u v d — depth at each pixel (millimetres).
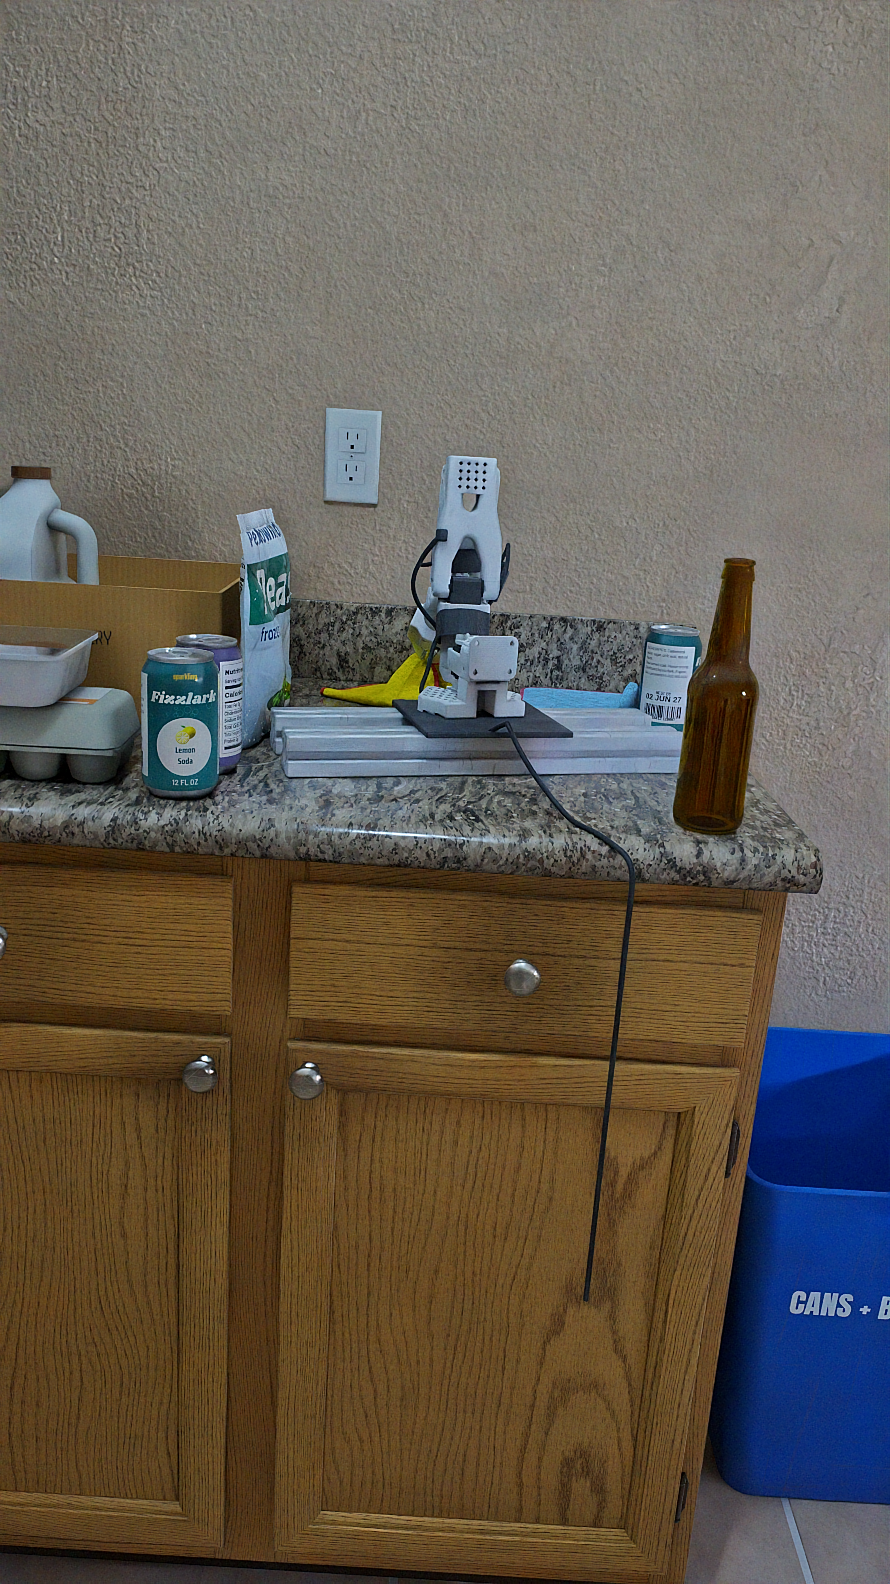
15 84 1398
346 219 1433
